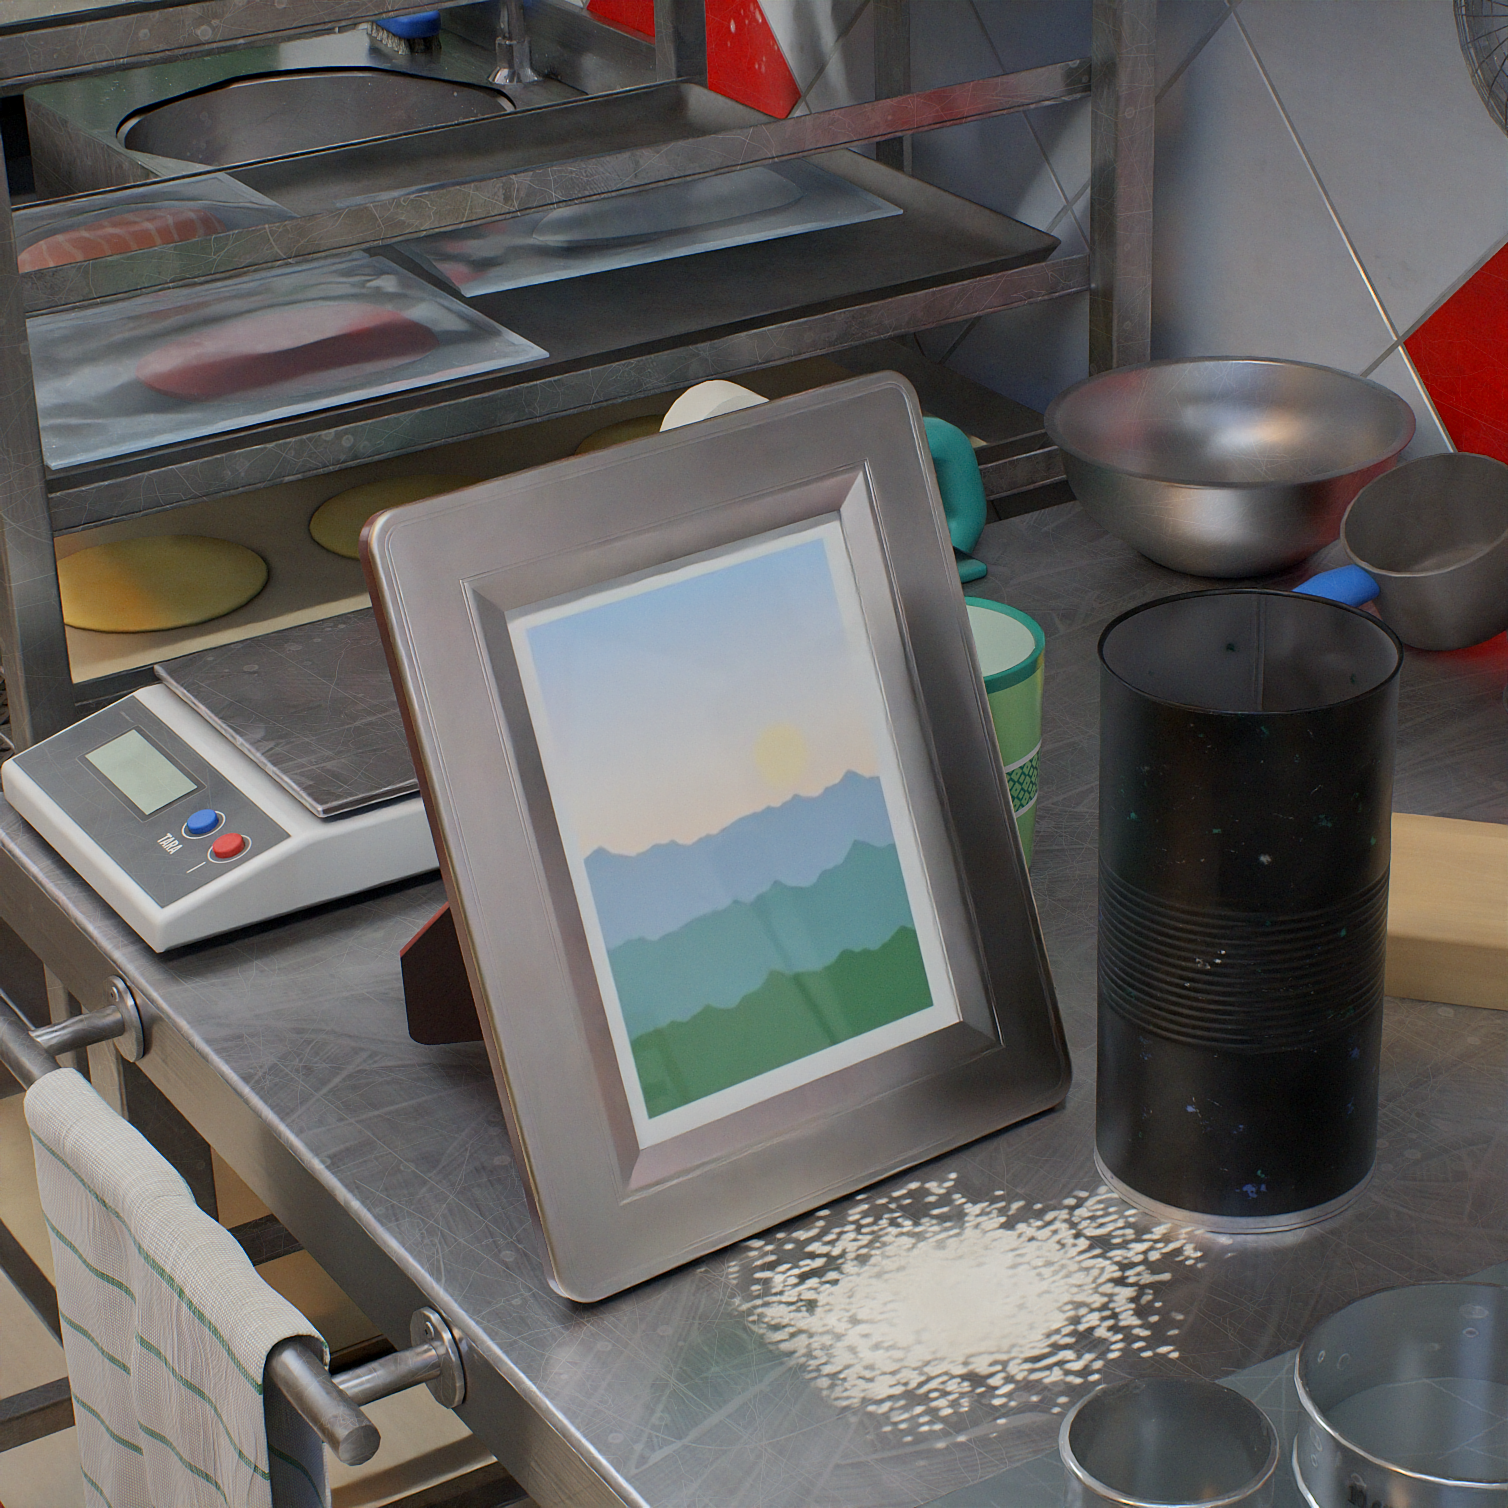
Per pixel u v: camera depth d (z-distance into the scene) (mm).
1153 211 1992
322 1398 1207
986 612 1471
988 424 2012
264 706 1543
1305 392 1825
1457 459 1676
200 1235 1290
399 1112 1338
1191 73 1931
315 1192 1310
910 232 1998
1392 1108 1318
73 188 2506
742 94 2346
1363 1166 1263
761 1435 1154
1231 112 1910
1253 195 1912
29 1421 2353
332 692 1554
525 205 1717
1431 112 1774
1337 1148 1246
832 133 1795
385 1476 2524
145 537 1894
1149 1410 1062
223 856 1455
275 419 1764
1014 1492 1084
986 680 1404
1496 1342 1120
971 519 1757
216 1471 1309
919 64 2157
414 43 2623
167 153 2533
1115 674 1190
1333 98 1835
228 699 1551
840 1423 1158
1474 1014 1377
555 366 1779
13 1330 2698
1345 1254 1235
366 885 1478
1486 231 1761
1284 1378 1131
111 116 2487
